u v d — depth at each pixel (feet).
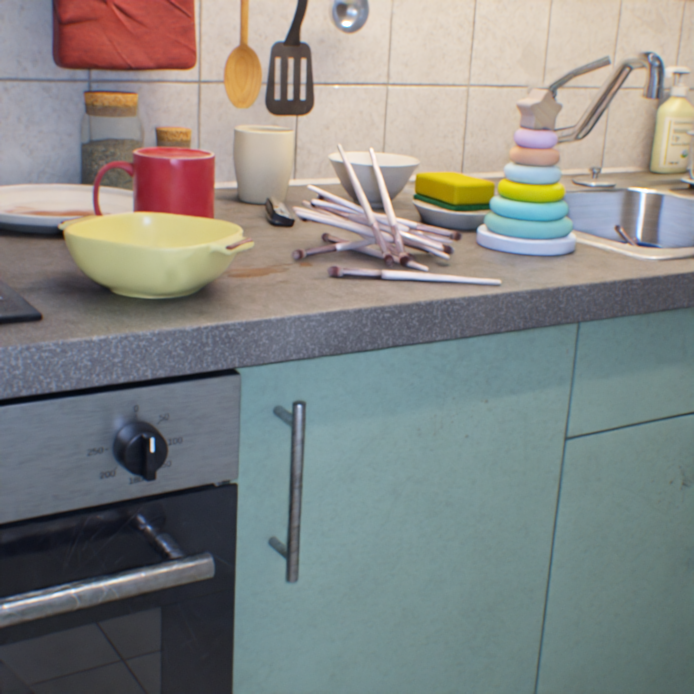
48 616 2.891
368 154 4.853
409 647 3.745
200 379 2.938
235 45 4.827
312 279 3.379
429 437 3.532
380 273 3.414
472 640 3.902
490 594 3.886
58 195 4.336
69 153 4.572
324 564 3.446
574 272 3.669
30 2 4.326
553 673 4.192
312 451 3.301
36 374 2.639
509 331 3.588
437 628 3.792
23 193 4.285
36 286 3.122
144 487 2.937
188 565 2.850
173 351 2.815
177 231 3.346
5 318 2.748
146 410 2.877
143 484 2.933
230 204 4.557
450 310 3.261
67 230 3.053
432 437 3.538
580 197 5.412
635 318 3.889
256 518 3.260
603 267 3.769
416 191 4.450
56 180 4.574
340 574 3.493
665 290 3.735
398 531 3.573
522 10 5.590
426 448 3.538
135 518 2.948
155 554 3.012
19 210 4.086
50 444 2.761
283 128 4.667
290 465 3.120
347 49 5.124
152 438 2.781
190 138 4.649
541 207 3.892
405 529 3.586
